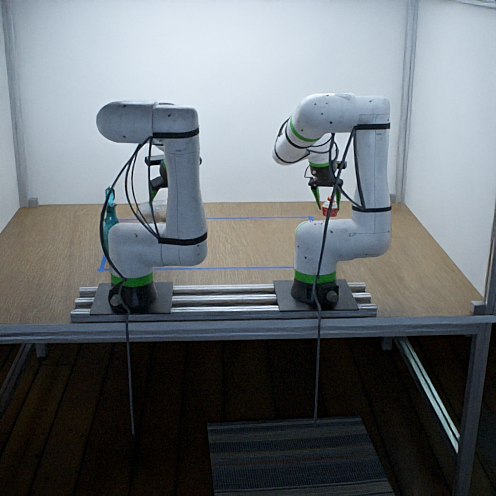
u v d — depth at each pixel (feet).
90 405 11.315
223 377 12.159
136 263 7.921
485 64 8.408
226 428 10.715
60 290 8.731
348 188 12.058
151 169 11.762
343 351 12.981
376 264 9.564
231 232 10.668
